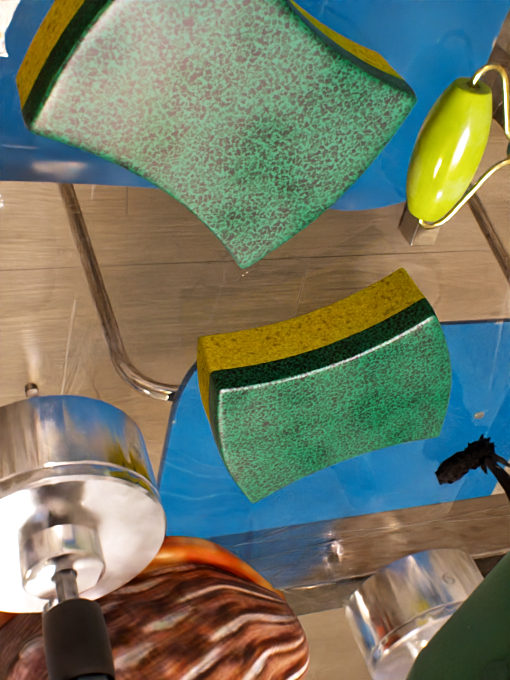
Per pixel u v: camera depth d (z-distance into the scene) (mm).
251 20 217
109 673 277
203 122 232
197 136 234
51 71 214
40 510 297
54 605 290
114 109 222
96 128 224
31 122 218
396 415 340
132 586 381
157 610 368
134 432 330
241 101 231
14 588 321
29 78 226
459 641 89
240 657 370
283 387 310
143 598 374
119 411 330
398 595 458
